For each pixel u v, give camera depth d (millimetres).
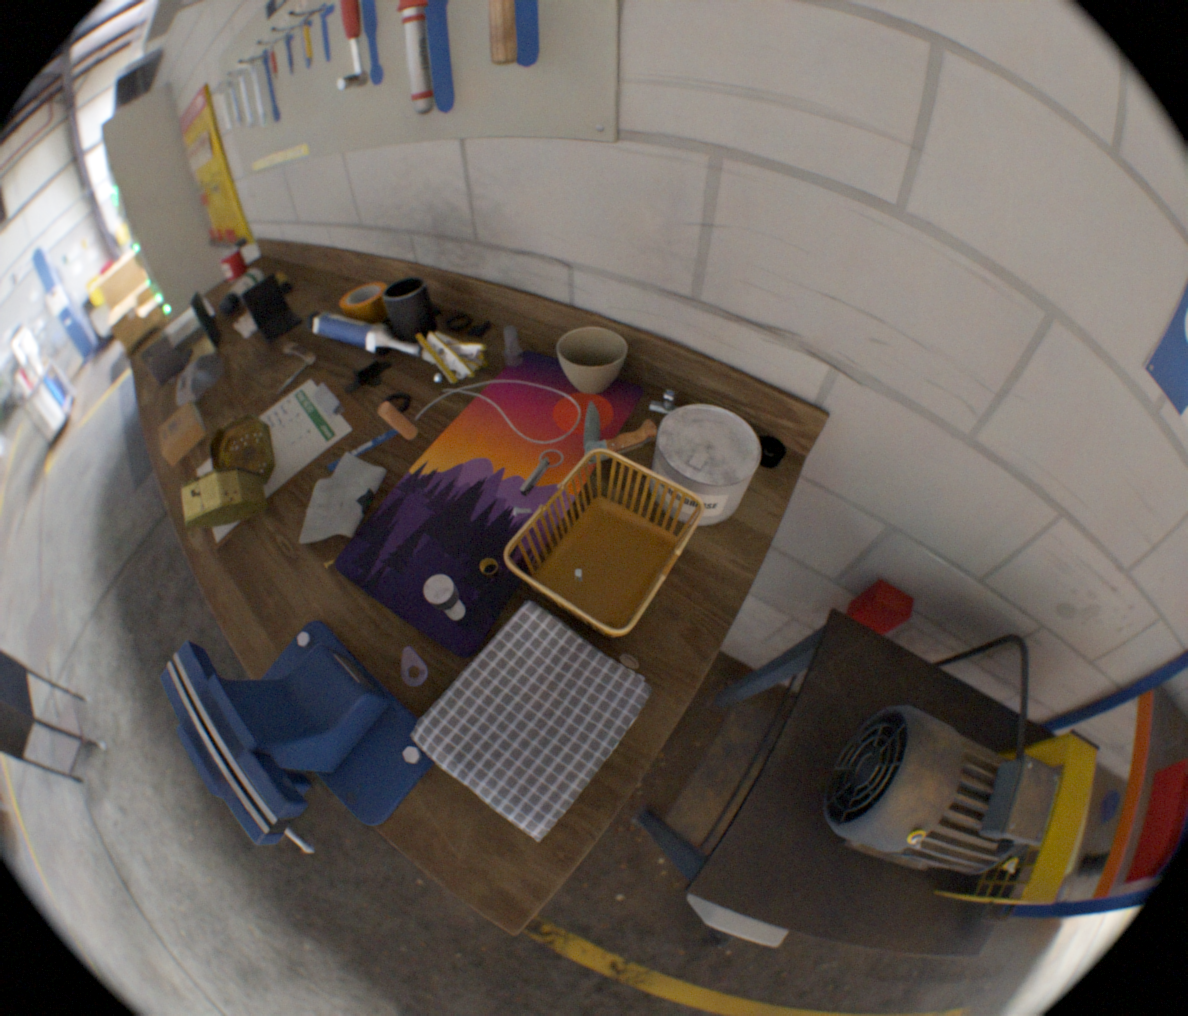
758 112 297
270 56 429
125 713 931
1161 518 183
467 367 638
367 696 327
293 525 504
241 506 441
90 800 574
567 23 286
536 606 373
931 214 267
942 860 258
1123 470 226
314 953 581
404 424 562
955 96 158
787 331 477
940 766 289
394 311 668
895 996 387
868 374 443
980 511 438
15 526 1396
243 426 539
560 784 286
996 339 299
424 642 423
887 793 299
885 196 287
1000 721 440
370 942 666
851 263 365
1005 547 434
